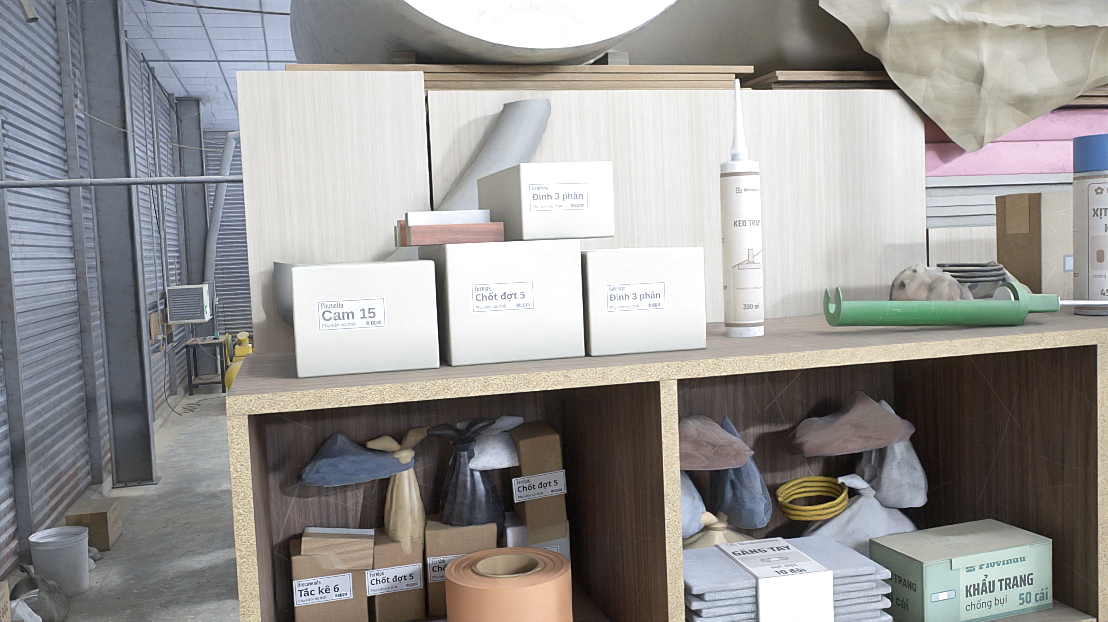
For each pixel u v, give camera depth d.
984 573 1.139
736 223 1.187
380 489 1.306
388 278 0.995
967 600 1.133
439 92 1.519
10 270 5.522
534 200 1.048
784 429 1.457
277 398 0.887
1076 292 1.283
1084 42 1.743
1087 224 1.259
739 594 1.061
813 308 1.707
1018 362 1.239
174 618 5.020
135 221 7.972
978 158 1.815
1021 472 1.245
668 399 0.982
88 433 7.589
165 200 13.138
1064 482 1.176
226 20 9.990
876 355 1.045
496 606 1.016
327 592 1.192
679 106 1.622
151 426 8.143
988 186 1.813
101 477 7.631
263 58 11.992
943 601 1.122
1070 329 1.120
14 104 6.178
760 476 1.309
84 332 7.540
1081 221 1.266
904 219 1.744
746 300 1.191
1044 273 1.433
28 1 1.932
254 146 1.452
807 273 1.700
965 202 1.794
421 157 1.517
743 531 1.449
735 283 1.194
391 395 0.913
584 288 1.066
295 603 1.181
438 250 1.063
